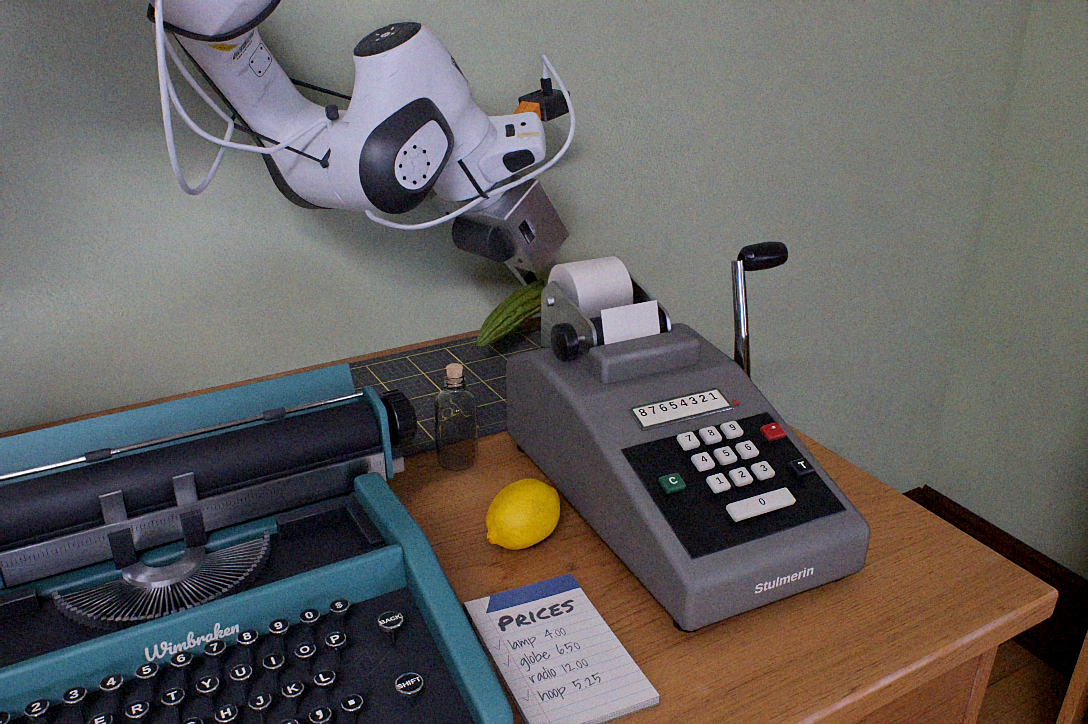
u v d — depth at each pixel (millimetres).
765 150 1350
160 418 683
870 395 1705
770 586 693
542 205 1000
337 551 663
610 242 1274
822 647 681
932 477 1899
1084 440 1597
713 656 671
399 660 588
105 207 939
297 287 1073
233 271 1029
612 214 1257
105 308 976
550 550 780
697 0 1194
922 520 824
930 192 1570
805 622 704
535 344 1141
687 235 1338
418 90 873
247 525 679
